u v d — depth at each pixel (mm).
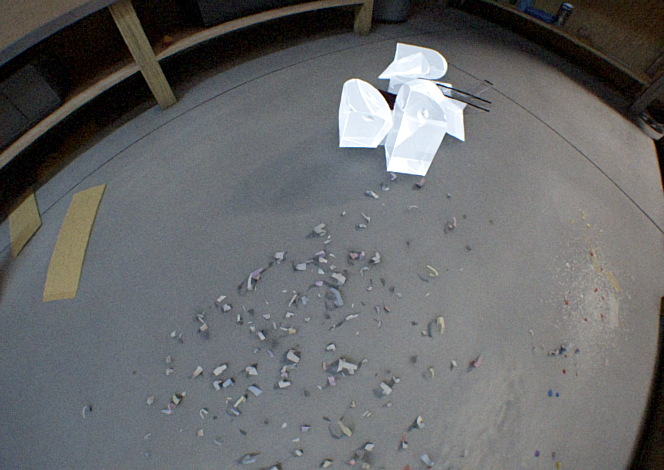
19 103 357
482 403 269
